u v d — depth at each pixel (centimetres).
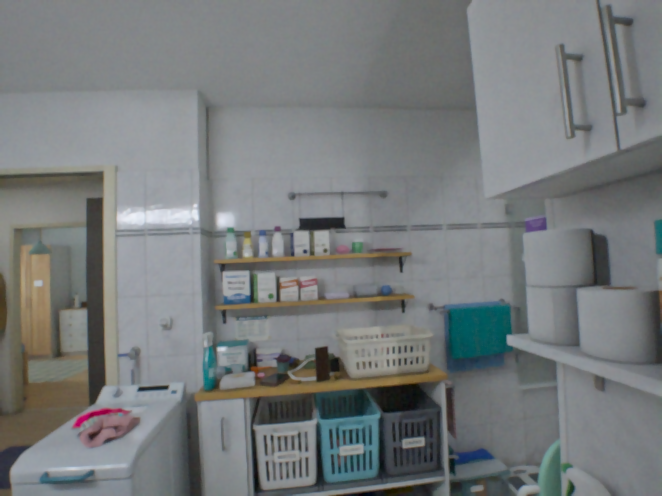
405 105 226.2
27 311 587.7
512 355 227.9
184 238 186.9
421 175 229.2
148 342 181.2
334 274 217.4
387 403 211.3
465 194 231.2
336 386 163.8
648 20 33.6
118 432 118.6
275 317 211.4
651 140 34.9
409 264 223.5
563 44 41.8
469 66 182.0
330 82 193.7
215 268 209.1
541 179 51.6
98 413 131.2
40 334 588.6
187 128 191.6
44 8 124.7
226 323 207.6
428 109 232.9
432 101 221.7
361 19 143.5
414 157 229.5
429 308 222.1
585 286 55.5
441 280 225.3
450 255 227.2
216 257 209.6
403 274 222.6
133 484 107.5
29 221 358.0
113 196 182.9
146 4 127.9
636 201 52.4
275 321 211.3
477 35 66.1
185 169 190.1
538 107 50.8
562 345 55.5
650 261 50.5
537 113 51.1
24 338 584.2
